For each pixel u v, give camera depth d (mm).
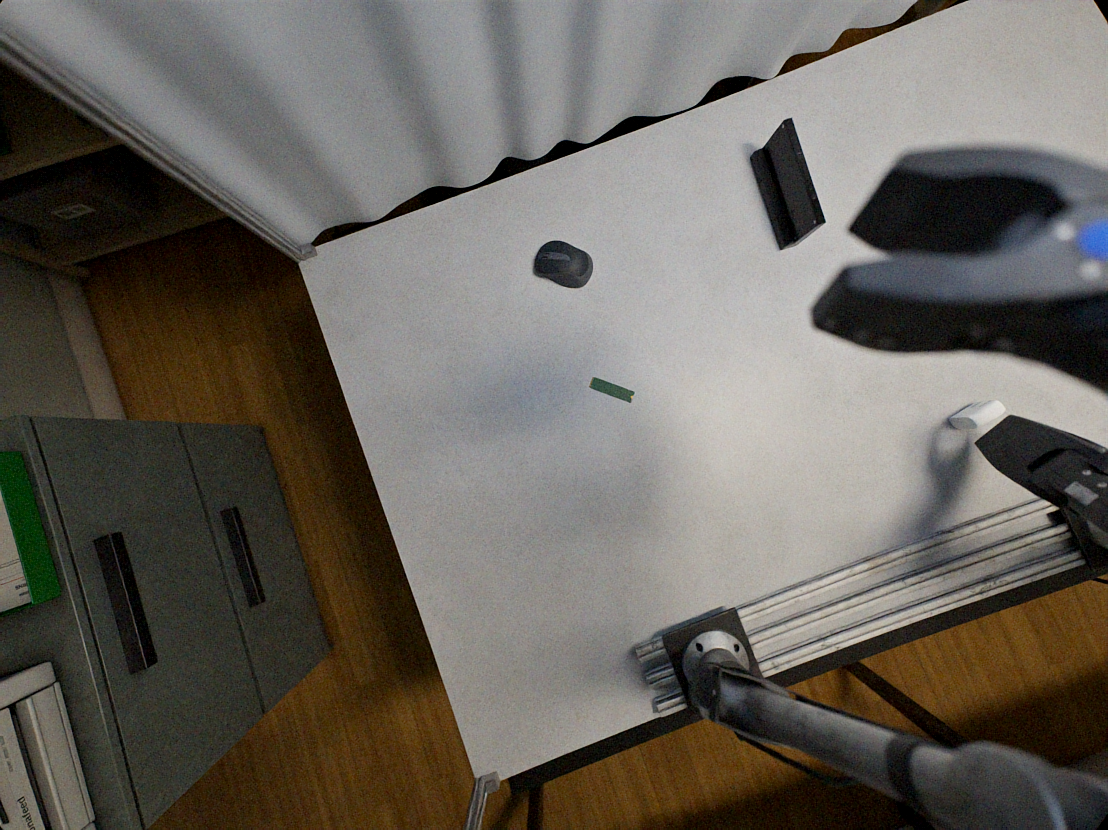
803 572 709
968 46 765
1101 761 1476
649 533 714
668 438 724
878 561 690
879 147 755
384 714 1523
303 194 654
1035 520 713
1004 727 1515
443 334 736
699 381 730
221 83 463
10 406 1293
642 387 729
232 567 1214
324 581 1553
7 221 1477
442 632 705
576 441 724
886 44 766
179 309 1618
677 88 705
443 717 1521
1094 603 1541
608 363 732
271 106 497
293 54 463
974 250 263
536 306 739
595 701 697
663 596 707
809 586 688
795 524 714
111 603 907
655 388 729
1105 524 507
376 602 1547
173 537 1079
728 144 756
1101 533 673
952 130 756
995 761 268
